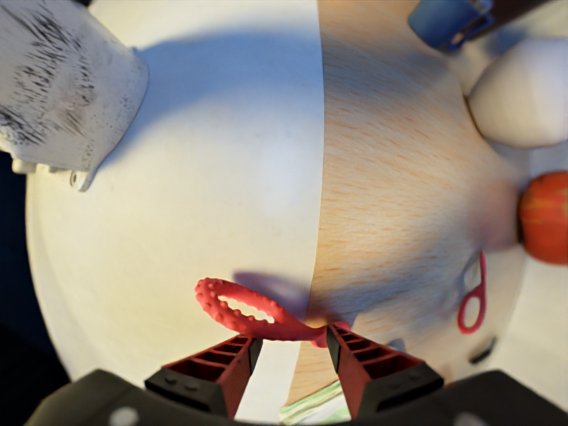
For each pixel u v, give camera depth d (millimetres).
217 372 56
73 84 50
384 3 137
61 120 57
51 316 115
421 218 149
